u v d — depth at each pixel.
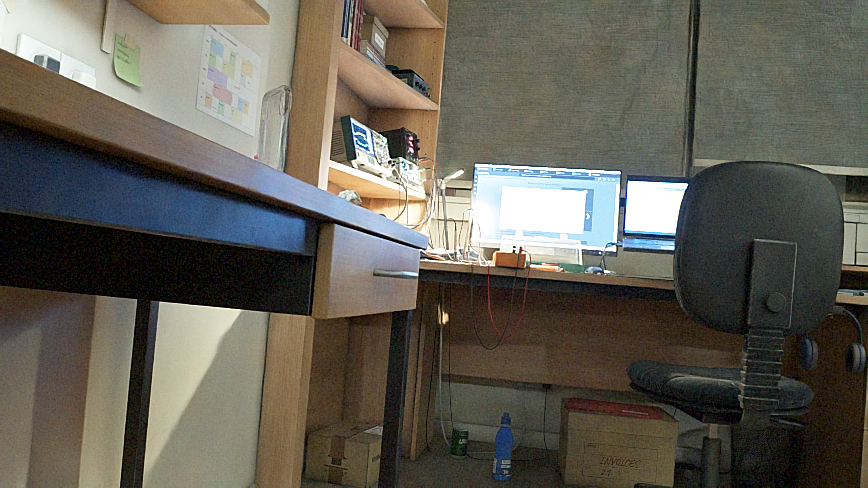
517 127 3.063
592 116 3.010
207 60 1.538
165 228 0.444
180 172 0.440
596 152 2.996
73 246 0.782
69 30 1.101
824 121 2.844
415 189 2.544
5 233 0.799
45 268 0.787
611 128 2.993
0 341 1.005
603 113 3.003
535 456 2.827
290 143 1.997
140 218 0.416
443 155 3.111
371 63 2.218
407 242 1.070
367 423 2.494
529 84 3.068
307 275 0.732
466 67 3.124
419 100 2.586
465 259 2.292
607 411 2.476
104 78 1.196
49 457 1.123
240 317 1.798
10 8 0.975
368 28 2.236
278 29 1.899
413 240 1.113
